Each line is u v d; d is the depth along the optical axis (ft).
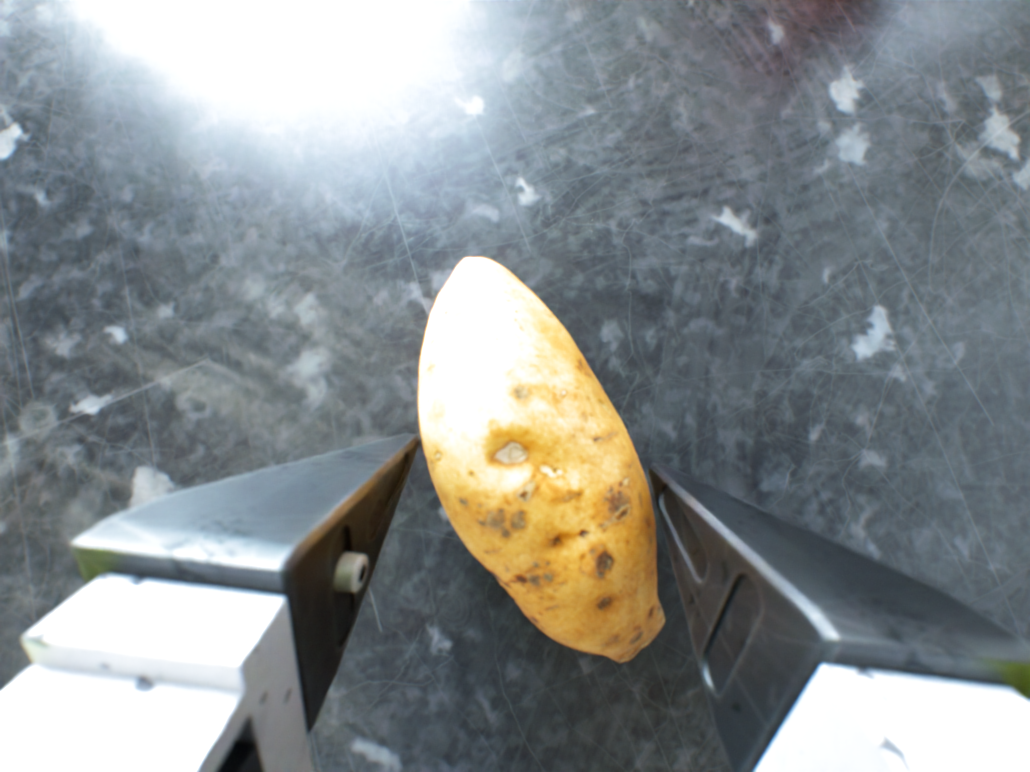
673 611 0.403
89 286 0.439
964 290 0.440
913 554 0.409
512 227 0.447
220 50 0.470
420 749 0.389
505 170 0.454
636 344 0.433
